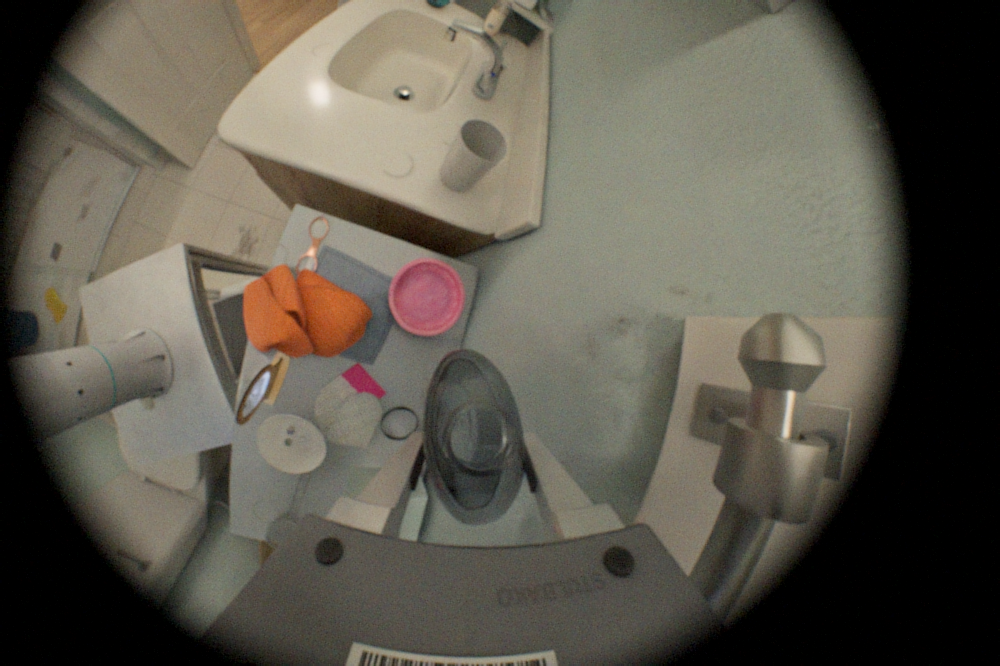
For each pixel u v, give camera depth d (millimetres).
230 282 788
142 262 232
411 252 354
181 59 397
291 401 252
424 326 333
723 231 83
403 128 311
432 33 425
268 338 195
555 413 161
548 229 264
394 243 345
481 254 441
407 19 385
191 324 271
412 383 325
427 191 313
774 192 55
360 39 326
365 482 238
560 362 181
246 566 252
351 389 286
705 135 96
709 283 87
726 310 74
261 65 895
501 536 133
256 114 224
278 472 217
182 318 264
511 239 346
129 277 214
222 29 492
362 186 281
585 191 217
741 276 70
